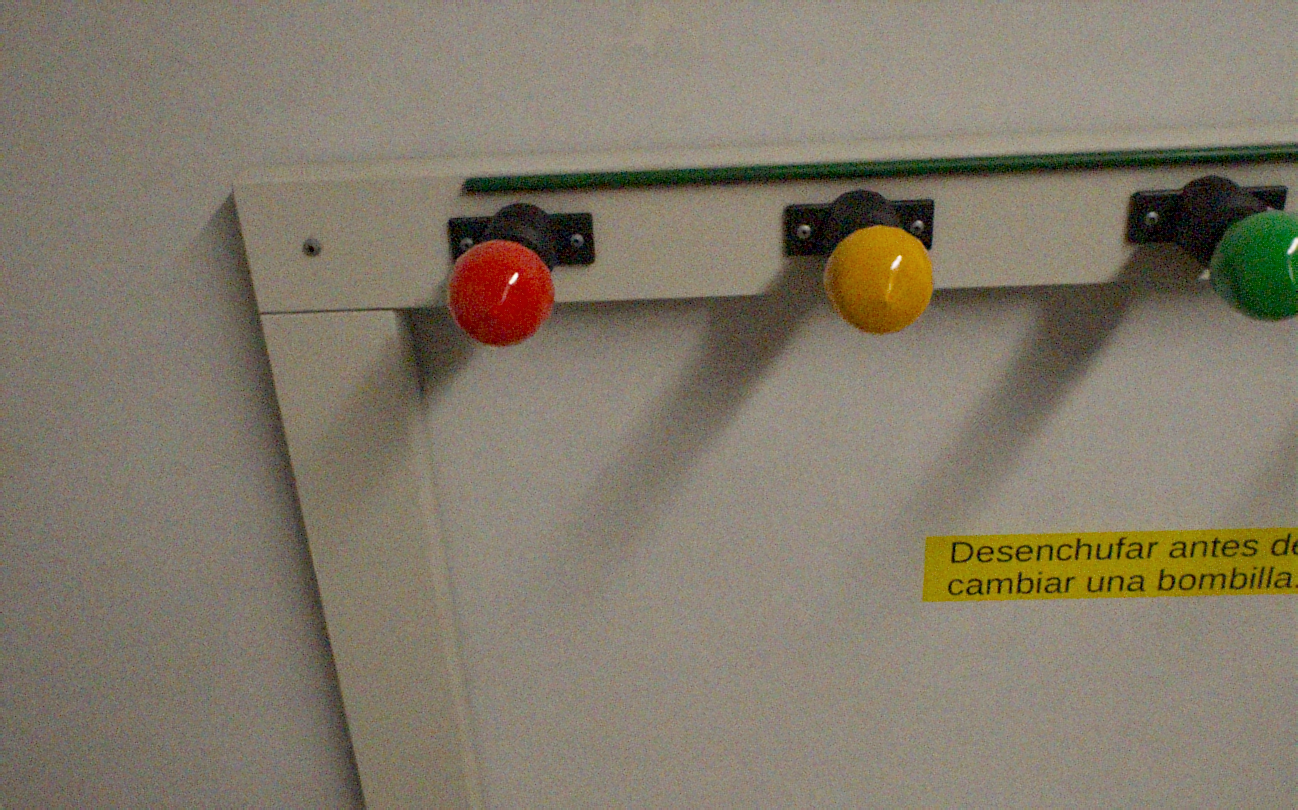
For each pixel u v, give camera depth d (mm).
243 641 646
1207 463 577
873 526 599
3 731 681
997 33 490
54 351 571
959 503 592
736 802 686
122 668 657
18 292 557
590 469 590
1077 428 571
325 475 562
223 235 541
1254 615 616
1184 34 488
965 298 543
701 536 605
